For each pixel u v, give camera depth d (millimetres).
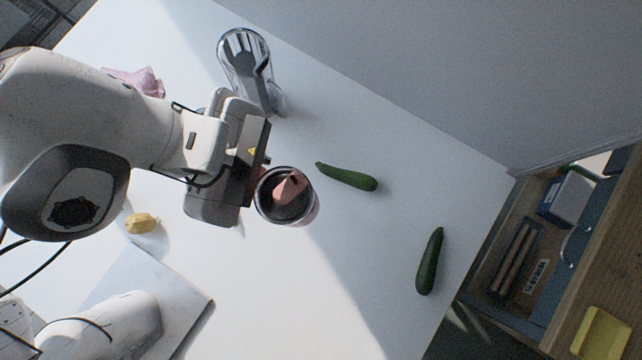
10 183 236
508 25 474
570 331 690
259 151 367
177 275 795
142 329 709
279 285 798
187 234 832
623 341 666
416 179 851
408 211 833
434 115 829
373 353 759
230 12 980
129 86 283
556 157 680
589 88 489
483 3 466
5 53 223
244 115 417
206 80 930
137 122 280
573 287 721
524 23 456
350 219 831
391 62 730
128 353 726
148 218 800
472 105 698
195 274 809
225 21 973
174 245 826
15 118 219
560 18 421
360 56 783
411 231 821
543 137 655
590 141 588
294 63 936
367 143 876
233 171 338
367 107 900
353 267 804
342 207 839
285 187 423
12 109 216
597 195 872
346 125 890
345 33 734
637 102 464
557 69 492
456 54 589
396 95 851
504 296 1266
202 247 823
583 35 423
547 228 1353
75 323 567
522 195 1386
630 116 492
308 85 919
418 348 760
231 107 397
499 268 1304
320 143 879
